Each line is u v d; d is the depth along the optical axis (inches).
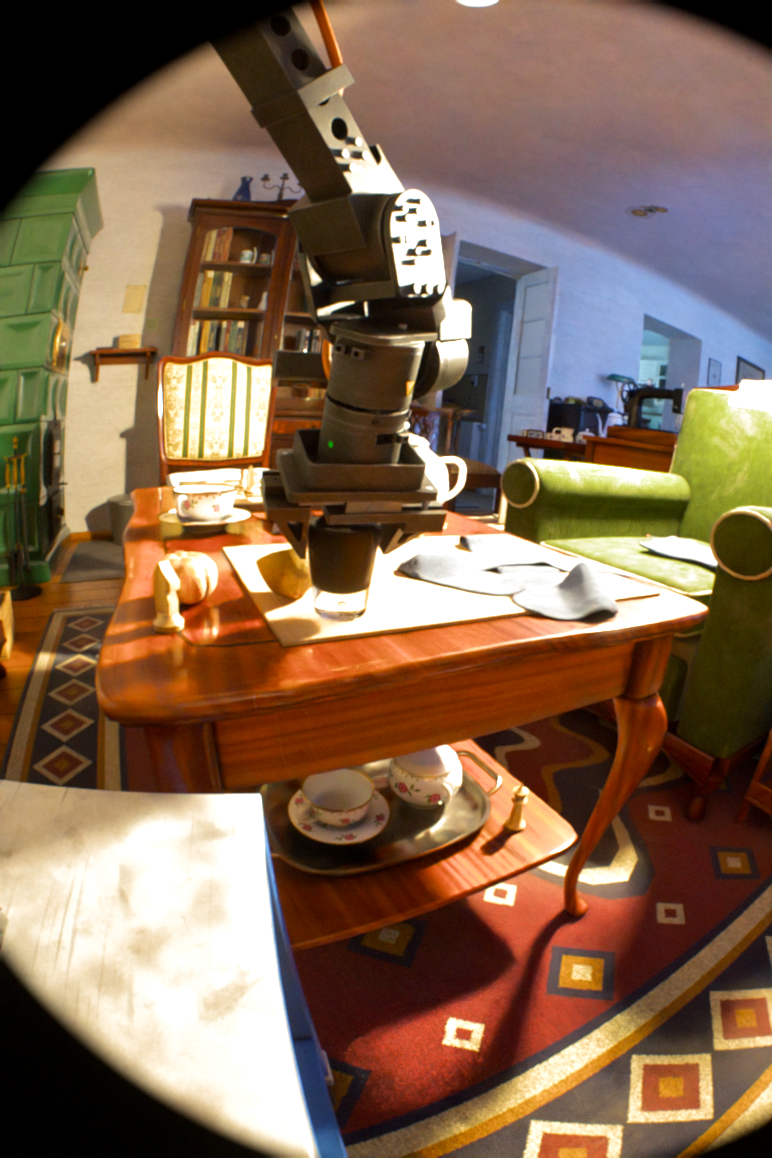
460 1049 18.88
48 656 48.28
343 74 7.14
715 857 33.85
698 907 29.03
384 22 46.77
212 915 7.22
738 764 37.01
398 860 23.39
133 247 84.68
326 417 13.23
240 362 65.20
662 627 20.36
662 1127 13.67
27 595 63.20
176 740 12.30
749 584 33.38
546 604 20.12
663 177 95.65
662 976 23.65
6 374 57.13
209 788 13.18
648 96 63.16
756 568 32.53
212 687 11.76
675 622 20.92
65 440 90.84
